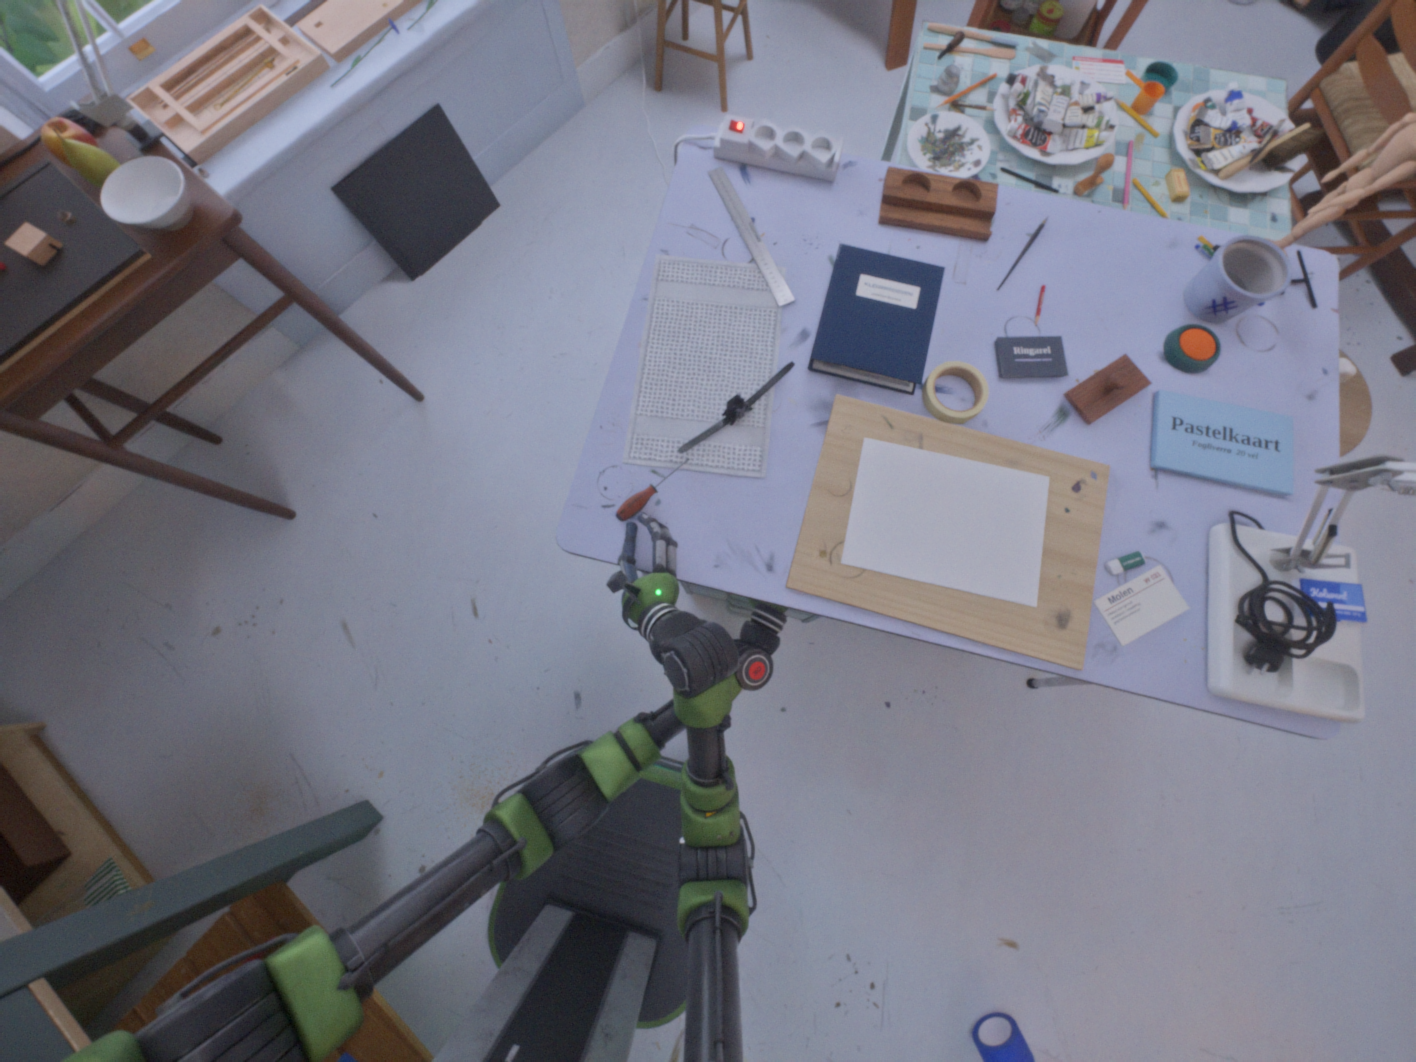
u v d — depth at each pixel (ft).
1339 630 2.550
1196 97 3.465
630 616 2.418
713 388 2.936
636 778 2.609
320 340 5.717
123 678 4.944
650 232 6.026
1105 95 3.362
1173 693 2.595
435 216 5.654
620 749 2.570
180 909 2.941
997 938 4.494
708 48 6.618
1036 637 2.614
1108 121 3.329
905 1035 4.341
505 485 5.364
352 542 5.231
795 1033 4.342
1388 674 4.977
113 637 5.025
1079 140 3.378
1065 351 3.002
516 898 3.800
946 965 4.450
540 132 6.182
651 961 3.446
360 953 1.715
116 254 3.127
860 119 6.382
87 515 5.168
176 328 4.773
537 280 5.885
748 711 4.892
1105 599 2.687
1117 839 4.664
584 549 2.746
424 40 4.708
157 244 3.220
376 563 5.186
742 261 3.126
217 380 5.269
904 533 2.721
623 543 2.672
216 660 4.981
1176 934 4.504
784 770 4.781
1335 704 2.548
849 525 2.730
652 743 2.636
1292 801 4.734
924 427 2.856
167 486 5.353
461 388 5.597
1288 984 4.426
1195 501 2.810
